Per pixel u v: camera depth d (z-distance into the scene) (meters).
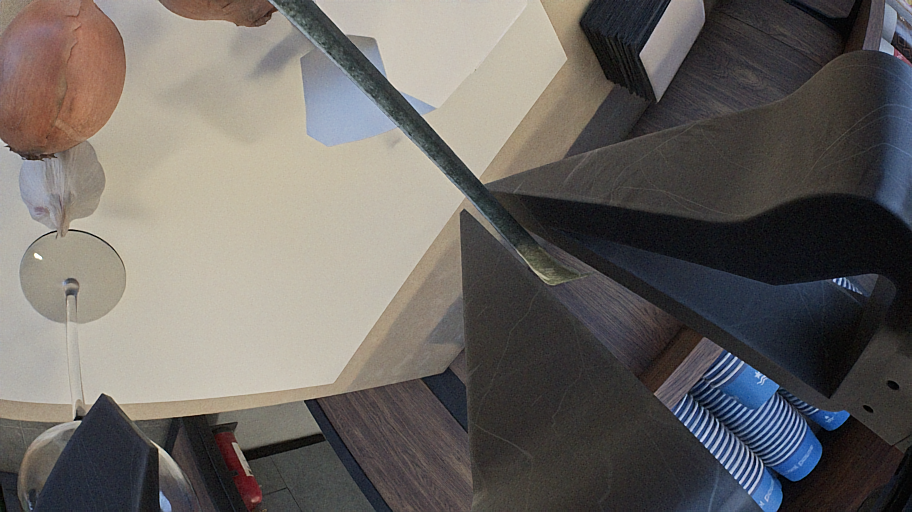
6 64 0.052
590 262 0.071
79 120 0.090
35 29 0.057
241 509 1.243
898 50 0.218
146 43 0.134
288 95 0.211
